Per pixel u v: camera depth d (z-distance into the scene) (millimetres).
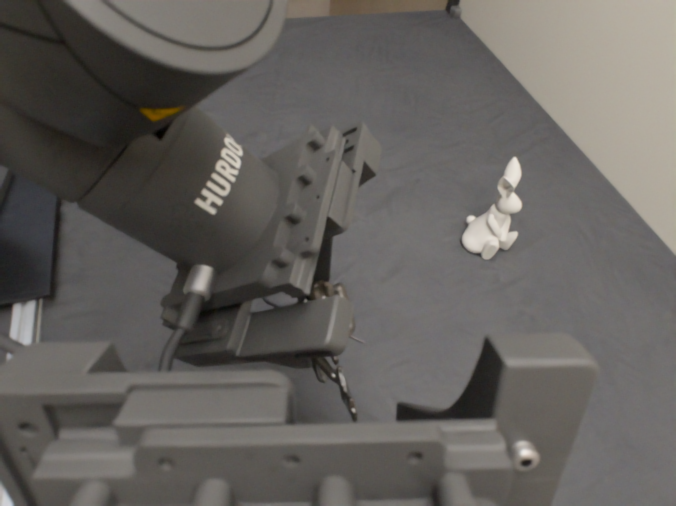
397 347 449
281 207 165
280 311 172
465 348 455
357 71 745
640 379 453
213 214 153
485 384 93
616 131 608
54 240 458
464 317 477
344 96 698
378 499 72
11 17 71
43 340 417
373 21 856
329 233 170
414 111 692
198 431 67
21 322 409
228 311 190
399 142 643
